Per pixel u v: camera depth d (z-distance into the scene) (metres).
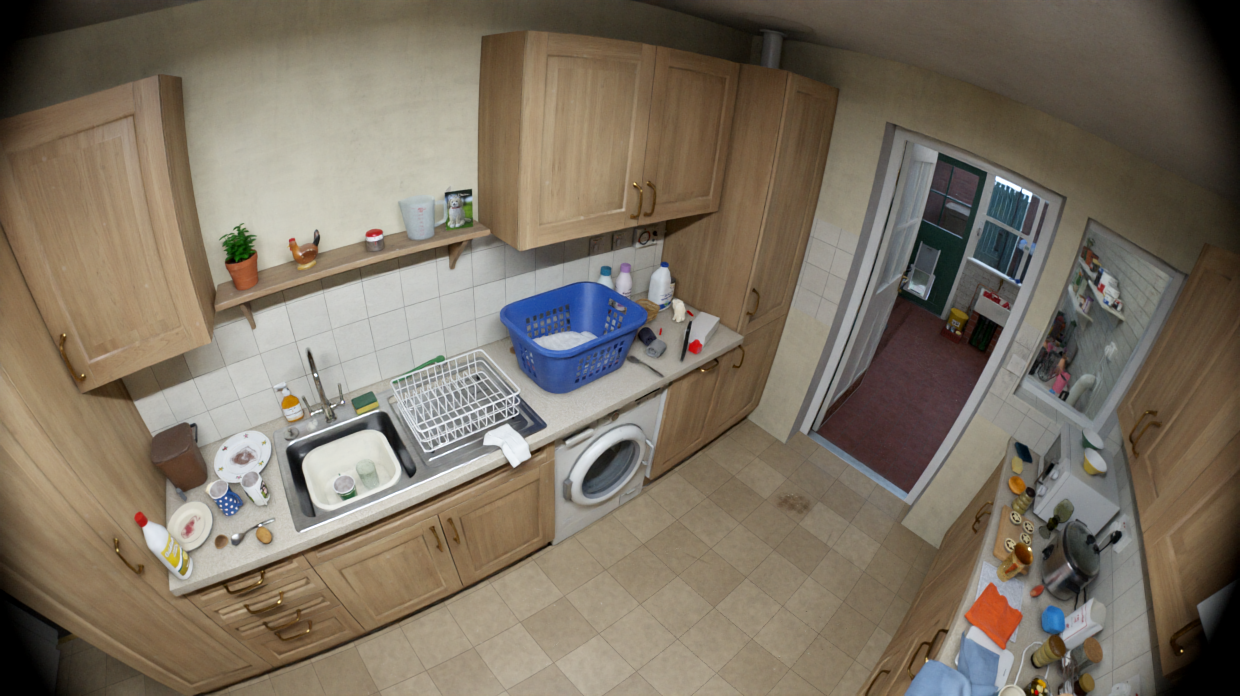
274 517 1.068
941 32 0.857
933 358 3.985
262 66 0.903
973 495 1.865
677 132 1.722
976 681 0.707
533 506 1.780
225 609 0.918
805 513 2.386
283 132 1.056
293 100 1.029
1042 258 1.493
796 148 1.874
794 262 2.361
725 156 1.984
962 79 1.384
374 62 1.146
